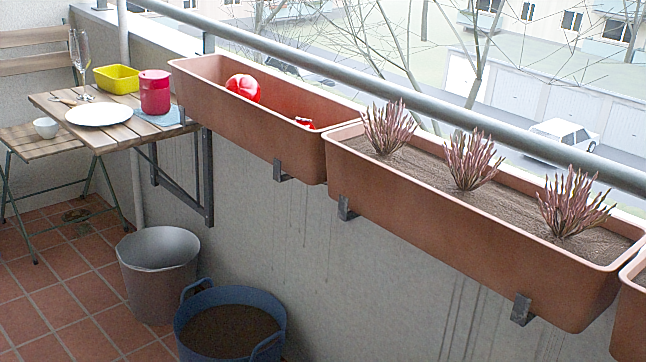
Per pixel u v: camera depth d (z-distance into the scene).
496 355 1.262
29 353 1.876
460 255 1.020
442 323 1.356
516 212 1.009
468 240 0.994
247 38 1.682
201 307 1.848
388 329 1.503
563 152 1.074
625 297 0.815
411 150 1.215
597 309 0.911
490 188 1.083
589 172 1.042
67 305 2.091
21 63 2.283
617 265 0.836
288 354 1.904
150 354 1.907
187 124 1.574
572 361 1.127
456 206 0.988
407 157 1.185
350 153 1.145
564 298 0.890
